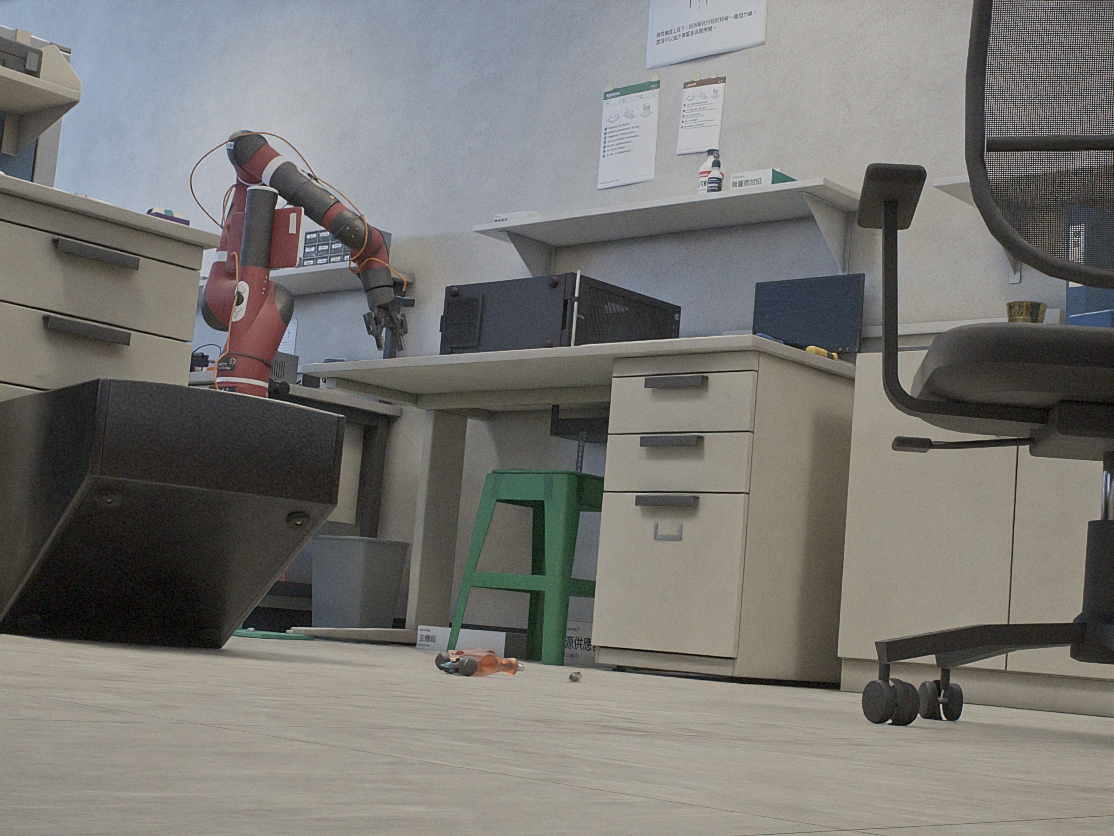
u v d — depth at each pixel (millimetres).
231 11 6371
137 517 2437
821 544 3873
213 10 6452
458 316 4411
